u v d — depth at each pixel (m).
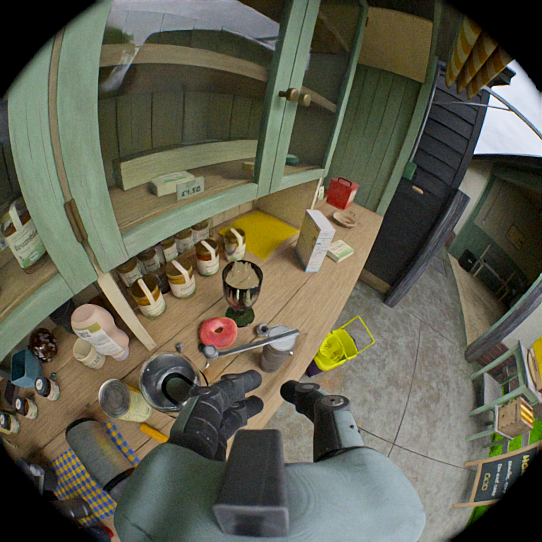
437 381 1.177
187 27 0.177
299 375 0.415
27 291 0.103
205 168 0.465
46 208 0.092
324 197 1.152
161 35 0.158
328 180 1.413
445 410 0.949
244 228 0.808
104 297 0.446
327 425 0.087
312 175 0.578
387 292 1.867
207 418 0.082
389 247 1.635
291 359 0.443
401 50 0.337
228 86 0.303
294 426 0.936
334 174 1.355
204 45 0.256
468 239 2.836
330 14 0.228
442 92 0.606
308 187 0.748
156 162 0.351
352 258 0.790
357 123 1.020
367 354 1.369
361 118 0.981
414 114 0.720
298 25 0.150
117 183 0.341
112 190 0.326
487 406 0.679
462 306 2.024
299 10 0.118
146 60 0.093
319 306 0.577
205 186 0.369
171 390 0.177
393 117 0.844
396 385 1.171
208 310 0.503
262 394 0.371
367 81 0.775
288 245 0.777
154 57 0.096
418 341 1.503
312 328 0.517
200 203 0.292
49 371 0.225
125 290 0.484
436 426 0.856
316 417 0.110
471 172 2.800
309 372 1.222
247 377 0.161
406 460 0.695
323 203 1.149
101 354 0.313
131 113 0.273
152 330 0.423
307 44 0.199
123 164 0.285
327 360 0.982
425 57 0.287
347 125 1.071
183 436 0.060
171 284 0.465
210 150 0.460
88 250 0.175
